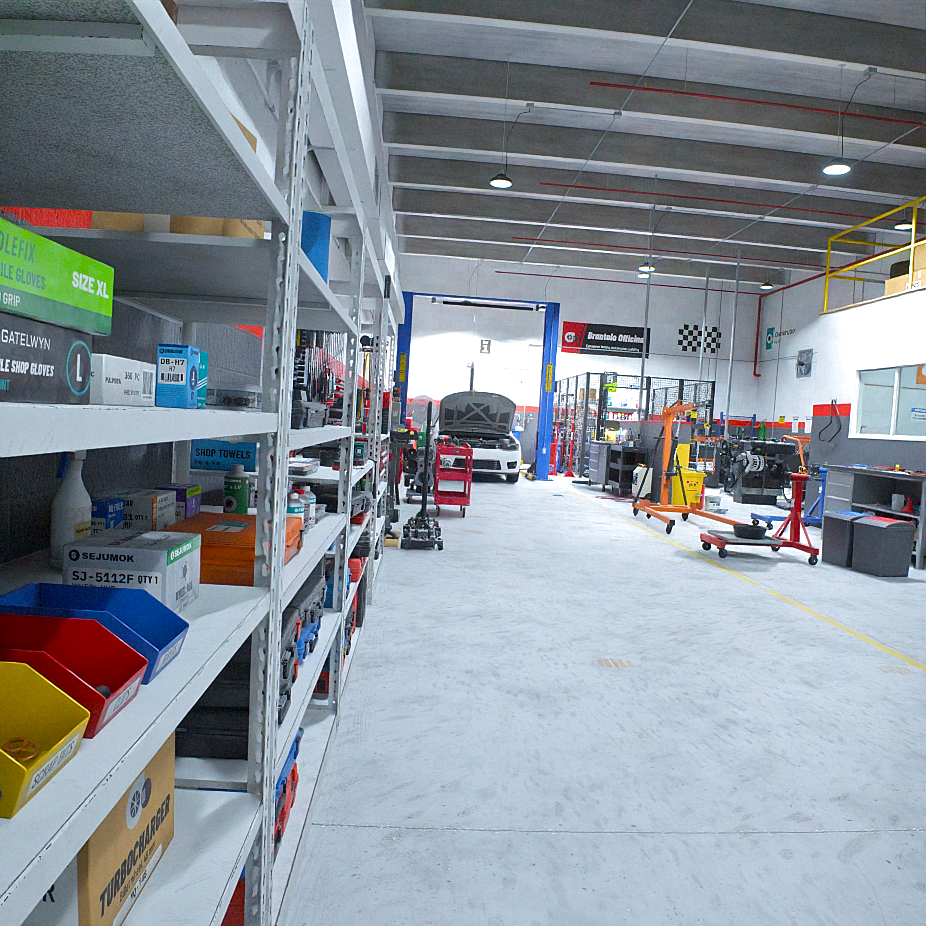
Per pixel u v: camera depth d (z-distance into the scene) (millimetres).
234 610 1073
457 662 3323
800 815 2093
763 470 6732
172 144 851
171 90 699
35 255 537
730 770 2374
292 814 1829
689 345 20552
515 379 20344
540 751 2451
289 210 1157
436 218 16614
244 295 1765
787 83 9119
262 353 3637
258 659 1235
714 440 7860
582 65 9124
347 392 2451
